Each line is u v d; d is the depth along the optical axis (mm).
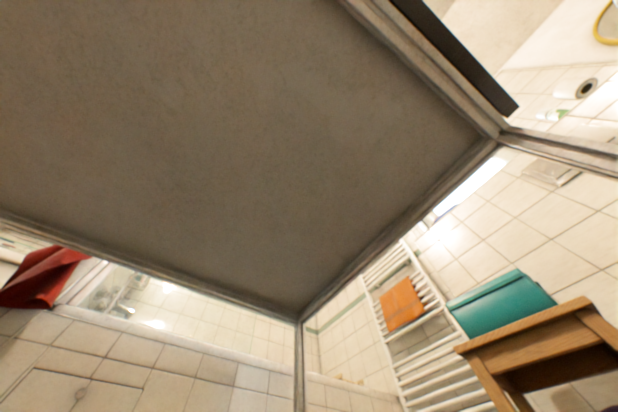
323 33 410
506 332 526
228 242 707
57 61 437
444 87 426
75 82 457
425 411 964
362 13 366
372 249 687
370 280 1644
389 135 515
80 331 678
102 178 581
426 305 1212
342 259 749
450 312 674
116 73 448
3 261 910
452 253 1081
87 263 827
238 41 418
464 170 524
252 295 865
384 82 455
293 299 879
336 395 979
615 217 676
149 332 771
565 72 1170
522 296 561
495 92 448
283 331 1888
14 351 579
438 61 403
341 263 760
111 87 462
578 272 692
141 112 489
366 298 1715
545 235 803
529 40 1469
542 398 643
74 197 614
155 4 389
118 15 397
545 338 483
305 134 515
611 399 549
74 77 452
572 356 558
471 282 948
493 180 1065
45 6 391
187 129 509
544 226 816
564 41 1255
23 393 539
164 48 424
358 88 461
